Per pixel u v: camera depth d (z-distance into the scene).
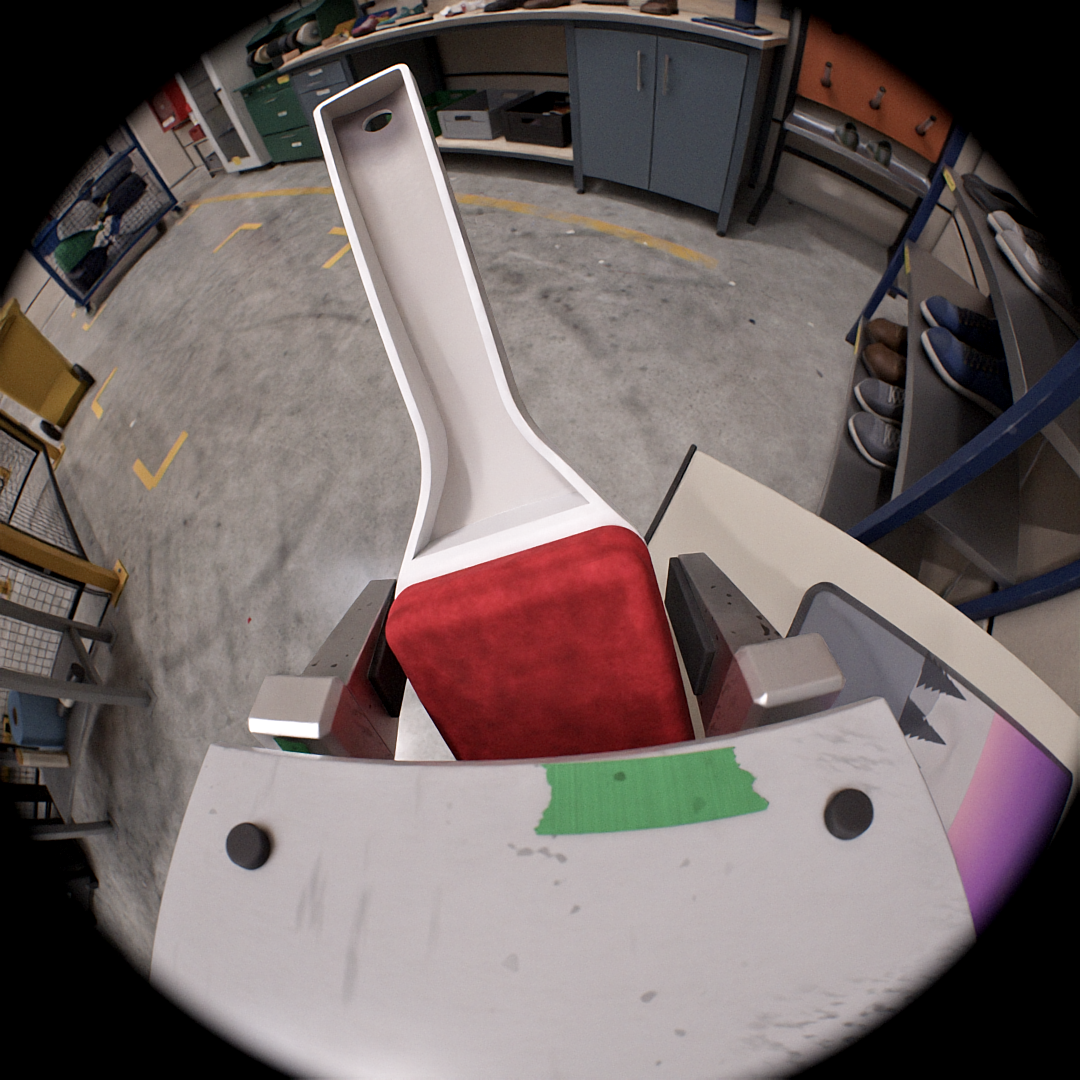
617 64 0.879
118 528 1.252
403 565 0.089
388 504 1.156
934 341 0.572
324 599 1.090
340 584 1.099
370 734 0.071
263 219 1.841
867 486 0.917
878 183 1.124
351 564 1.113
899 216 1.192
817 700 0.055
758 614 0.074
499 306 1.346
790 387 1.173
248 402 1.338
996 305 0.320
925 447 0.559
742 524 0.181
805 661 0.058
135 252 2.250
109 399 1.530
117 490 1.313
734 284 1.315
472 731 0.084
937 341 0.566
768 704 0.055
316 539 1.144
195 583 1.141
